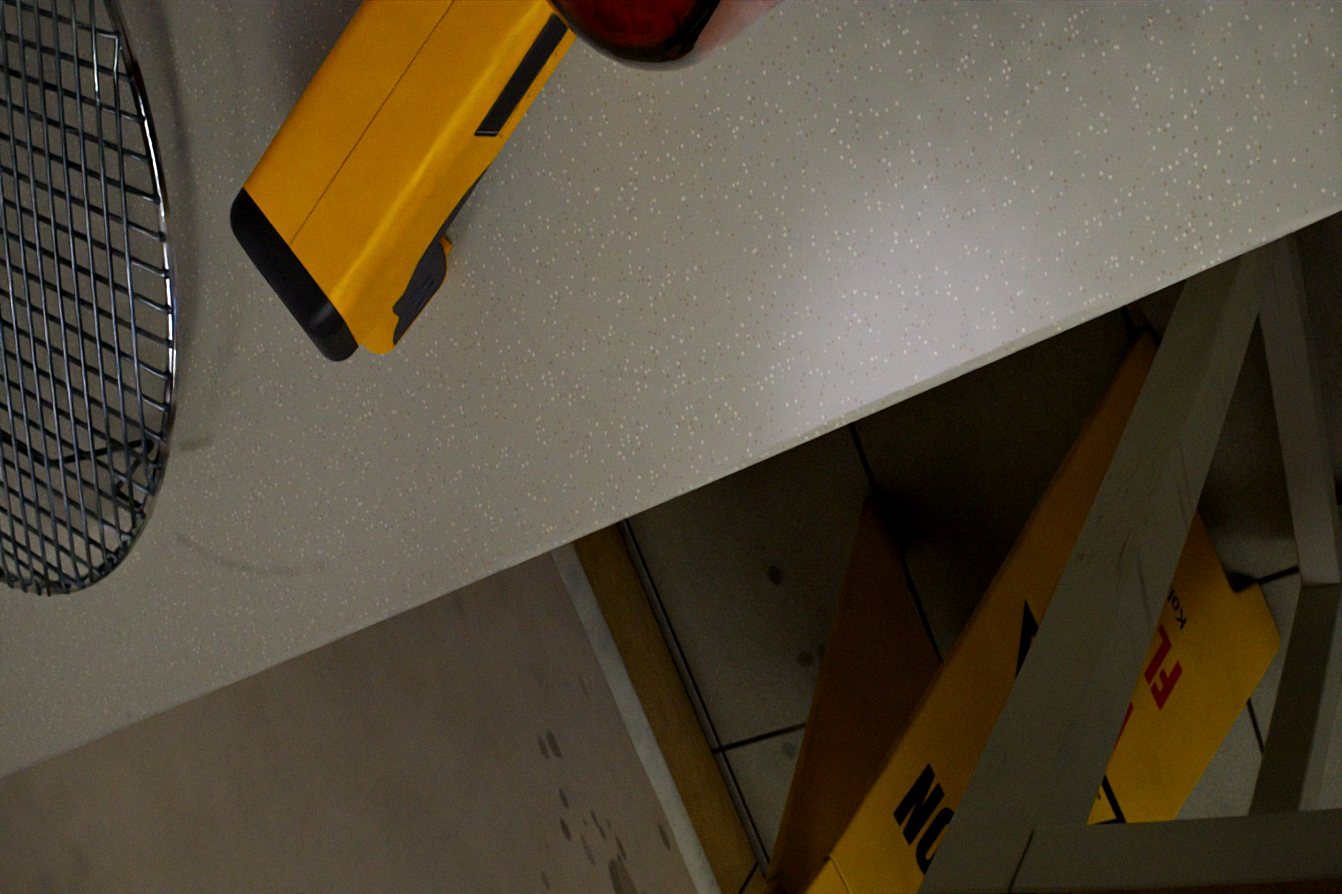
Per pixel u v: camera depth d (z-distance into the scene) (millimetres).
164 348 608
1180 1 364
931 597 1530
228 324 583
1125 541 722
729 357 471
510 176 490
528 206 491
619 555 1697
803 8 419
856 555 1418
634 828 1640
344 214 416
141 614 680
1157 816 1202
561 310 498
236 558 629
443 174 416
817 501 1562
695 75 444
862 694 1303
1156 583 730
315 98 416
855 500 1538
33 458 610
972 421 1440
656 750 1676
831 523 1563
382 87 412
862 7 410
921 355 437
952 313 427
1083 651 660
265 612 631
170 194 576
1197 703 1255
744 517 1616
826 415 460
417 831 1419
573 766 1590
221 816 1263
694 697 1737
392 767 1413
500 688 1536
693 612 1695
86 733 743
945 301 427
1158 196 384
